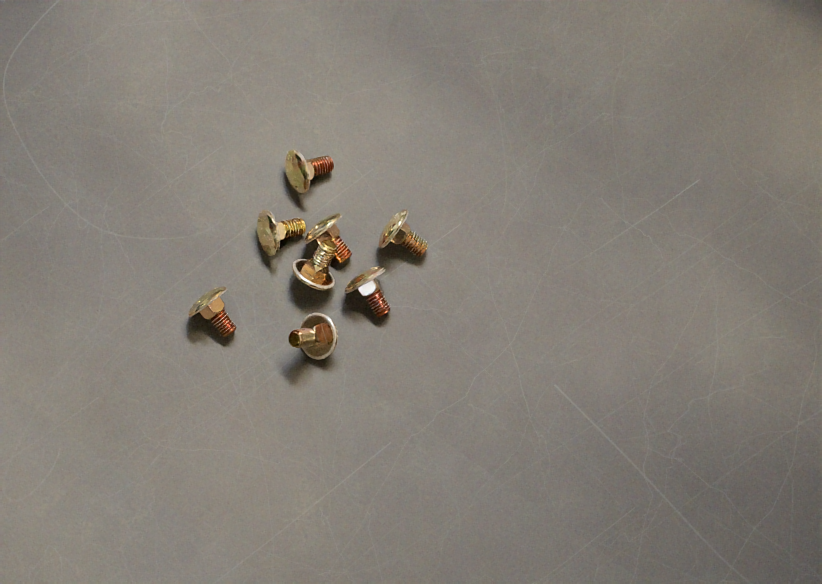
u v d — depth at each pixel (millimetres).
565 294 936
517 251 943
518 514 905
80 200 951
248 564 898
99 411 920
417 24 978
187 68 971
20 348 929
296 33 977
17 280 939
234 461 913
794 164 956
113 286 938
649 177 954
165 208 949
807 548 901
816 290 937
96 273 940
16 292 937
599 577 897
